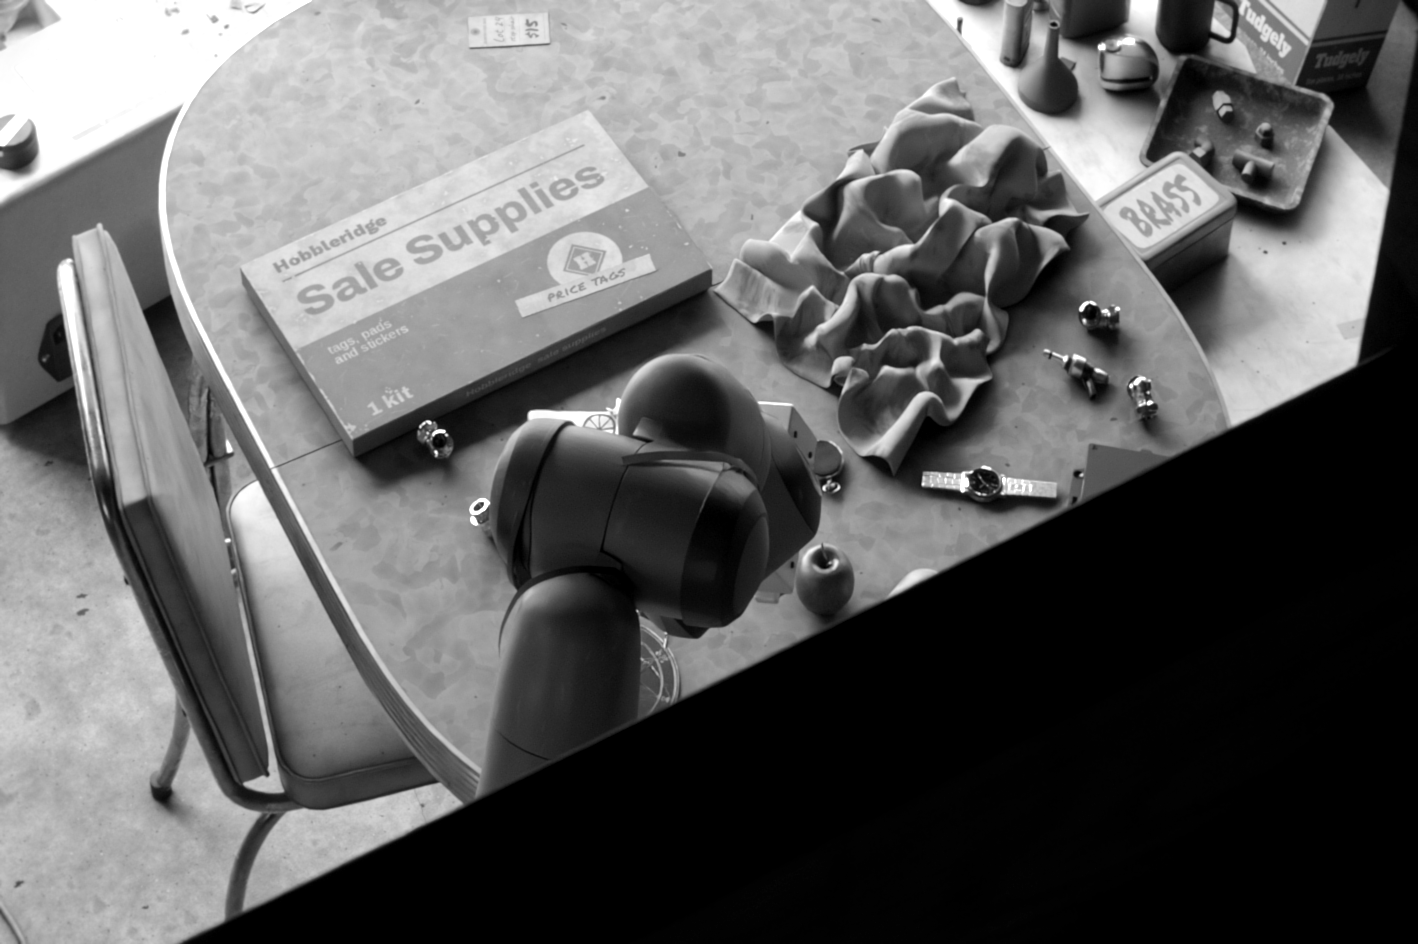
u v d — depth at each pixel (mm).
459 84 3679
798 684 551
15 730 4061
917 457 3326
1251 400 3820
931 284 3470
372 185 3572
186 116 3641
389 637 3166
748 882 526
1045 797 559
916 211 3514
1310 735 598
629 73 3695
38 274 4246
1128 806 576
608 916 521
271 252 3460
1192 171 3952
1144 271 3502
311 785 3456
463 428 3343
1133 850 587
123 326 3295
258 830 3540
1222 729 578
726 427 2466
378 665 3143
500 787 538
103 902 3898
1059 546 572
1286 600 566
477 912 521
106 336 3282
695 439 2450
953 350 3390
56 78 4289
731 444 2477
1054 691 551
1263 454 586
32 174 4170
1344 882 643
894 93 3679
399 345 3374
